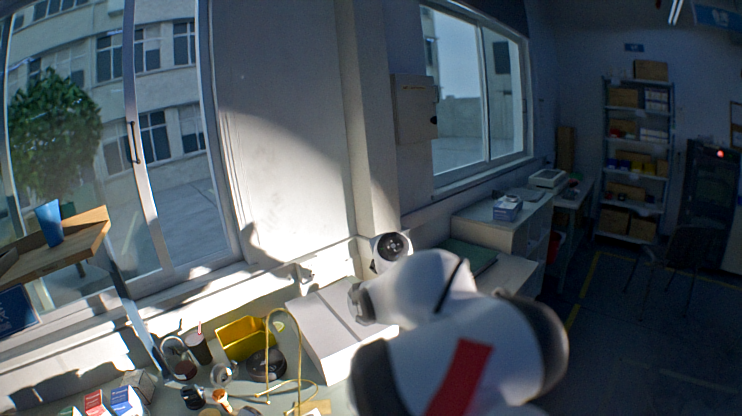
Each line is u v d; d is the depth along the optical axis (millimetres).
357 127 1045
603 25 2278
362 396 209
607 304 1819
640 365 1185
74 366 493
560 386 1283
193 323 800
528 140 2518
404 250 600
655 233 2473
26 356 352
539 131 2592
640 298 1752
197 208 6389
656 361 1149
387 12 1115
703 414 613
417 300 289
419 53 1293
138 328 602
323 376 690
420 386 203
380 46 988
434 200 1565
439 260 304
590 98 2767
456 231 1671
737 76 1105
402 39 1205
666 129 2123
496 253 1359
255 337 790
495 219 1525
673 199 2244
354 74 974
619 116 2553
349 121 1070
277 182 961
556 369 209
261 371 695
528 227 1576
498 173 2003
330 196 1119
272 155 930
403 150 1338
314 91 982
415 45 1265
